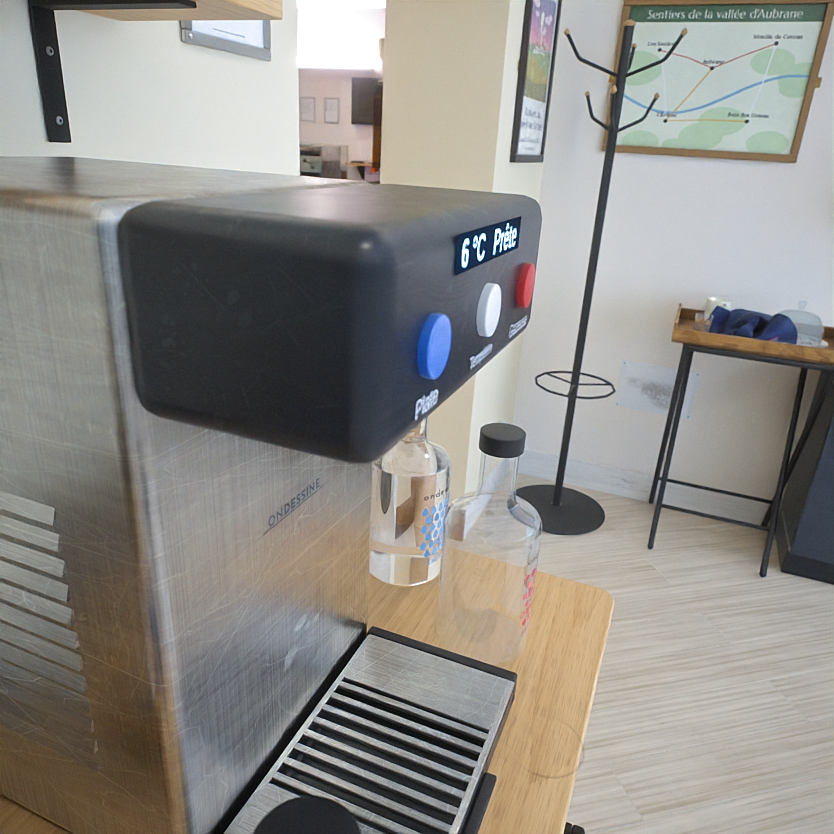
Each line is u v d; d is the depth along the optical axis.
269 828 0.243
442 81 1.988
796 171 2.279
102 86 0.700
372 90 6.569
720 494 2.739
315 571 0.502
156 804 0.402
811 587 2.353
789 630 2.129
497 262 0.360
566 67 2.438
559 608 0.741
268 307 0.251
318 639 0.532
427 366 0.275
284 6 0.950
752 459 2.656
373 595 0.744
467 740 0.545
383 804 0.465
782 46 2.170
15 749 0.447
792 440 2.391
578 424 2.883
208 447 0.352
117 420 0.303
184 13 0.632
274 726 0.489
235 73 0.883
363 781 0.505
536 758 0.557
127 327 0.288
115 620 0.355
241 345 0.261
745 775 1.616
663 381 2.677
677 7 2.242
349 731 0.520
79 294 0.285
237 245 0.248
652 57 2.317
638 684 1.875
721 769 1.628
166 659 0.358
